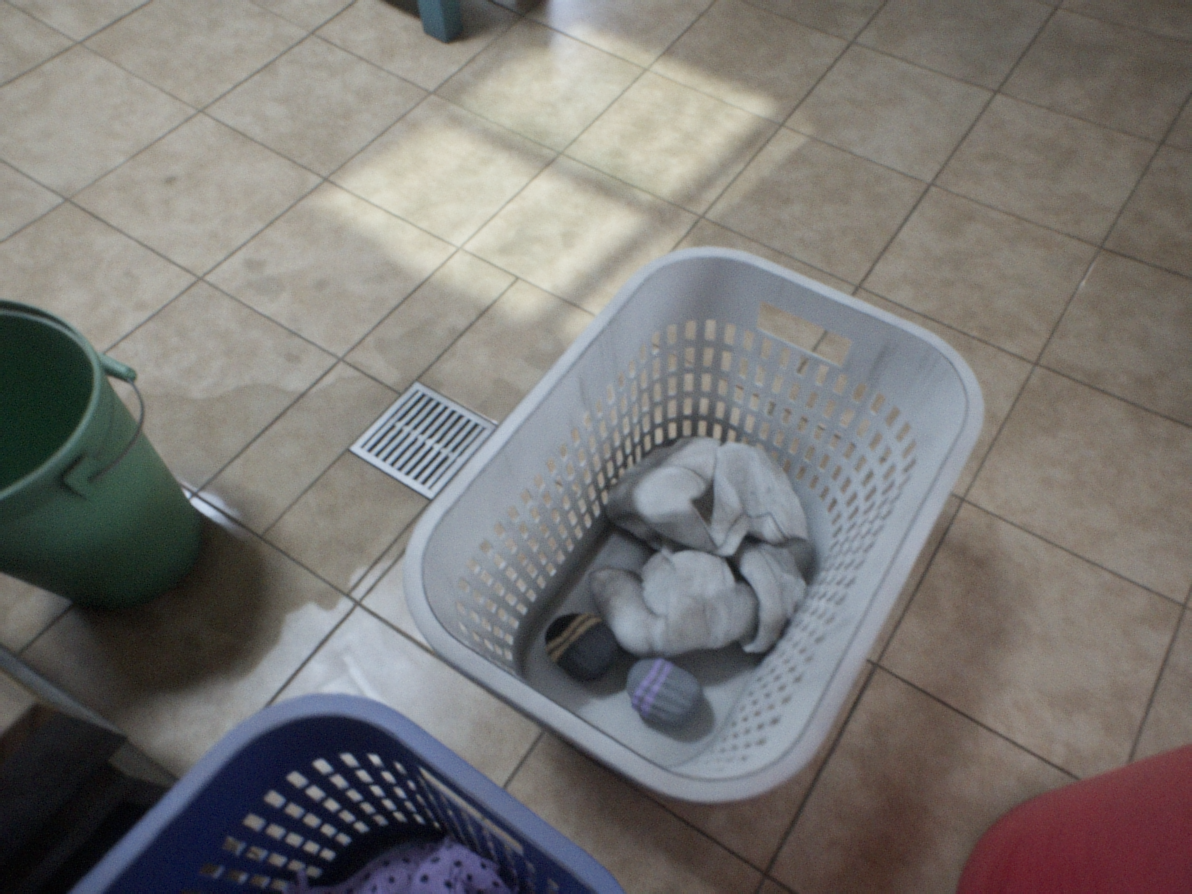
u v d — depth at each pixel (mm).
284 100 1241
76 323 1023
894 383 716
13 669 632
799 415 809
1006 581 873
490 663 531
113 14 1319
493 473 618
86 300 1041
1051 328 1047
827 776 770
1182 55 1307
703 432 960
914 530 585
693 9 1372
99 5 1327
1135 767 578
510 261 1091
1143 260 1104
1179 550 894
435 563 586
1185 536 903
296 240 1103
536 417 637
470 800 501
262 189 1149
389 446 944
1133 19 1352
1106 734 795
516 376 997
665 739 782
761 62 1308
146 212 1120
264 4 1349
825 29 1349
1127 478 939
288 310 1042
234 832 544
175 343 1012
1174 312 1060
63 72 1249
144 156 1172
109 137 1187
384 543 882
